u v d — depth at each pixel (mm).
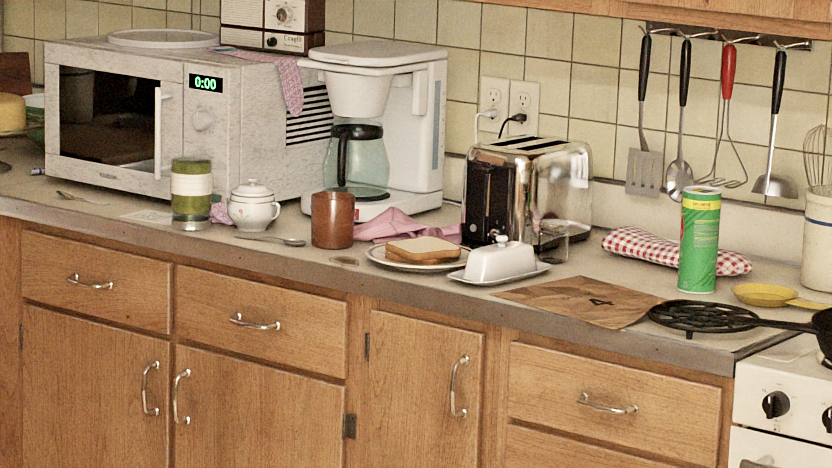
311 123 4094
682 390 3202
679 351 3172
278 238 3752
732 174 3776
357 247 3743
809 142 3503
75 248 4008
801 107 3668
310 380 3682
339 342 3625
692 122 3810
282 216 3988
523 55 4025
